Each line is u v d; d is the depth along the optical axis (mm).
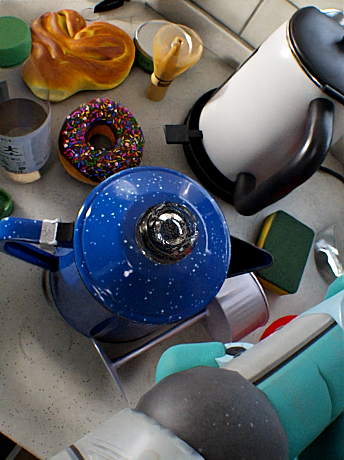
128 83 475
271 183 323
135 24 507
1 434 860
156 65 406
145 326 264
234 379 53
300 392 54
